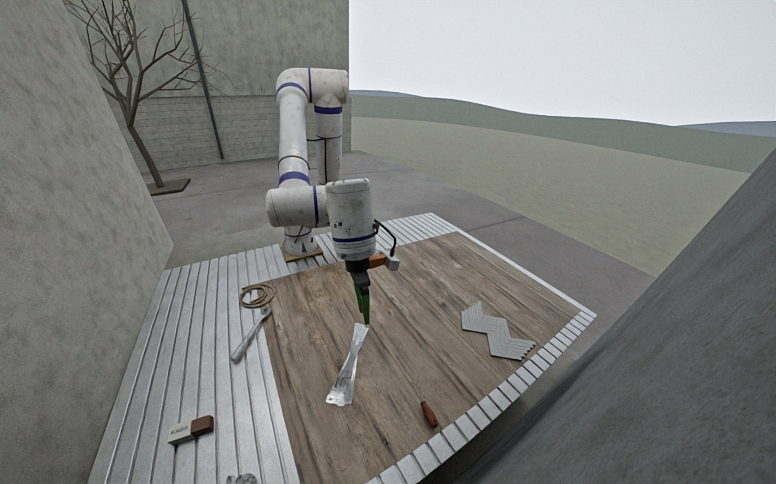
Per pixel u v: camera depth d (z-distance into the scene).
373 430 0.575
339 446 0.538
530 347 0.797
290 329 0.847
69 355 1.056
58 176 1.228
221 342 0.773
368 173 6.431
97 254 1.447
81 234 1.335
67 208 1.258
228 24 5.736
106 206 1.646
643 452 0.139
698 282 0.353
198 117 6.643
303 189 0.550
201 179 5.802
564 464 0.234
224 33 5.818
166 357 0.701
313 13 6.513
